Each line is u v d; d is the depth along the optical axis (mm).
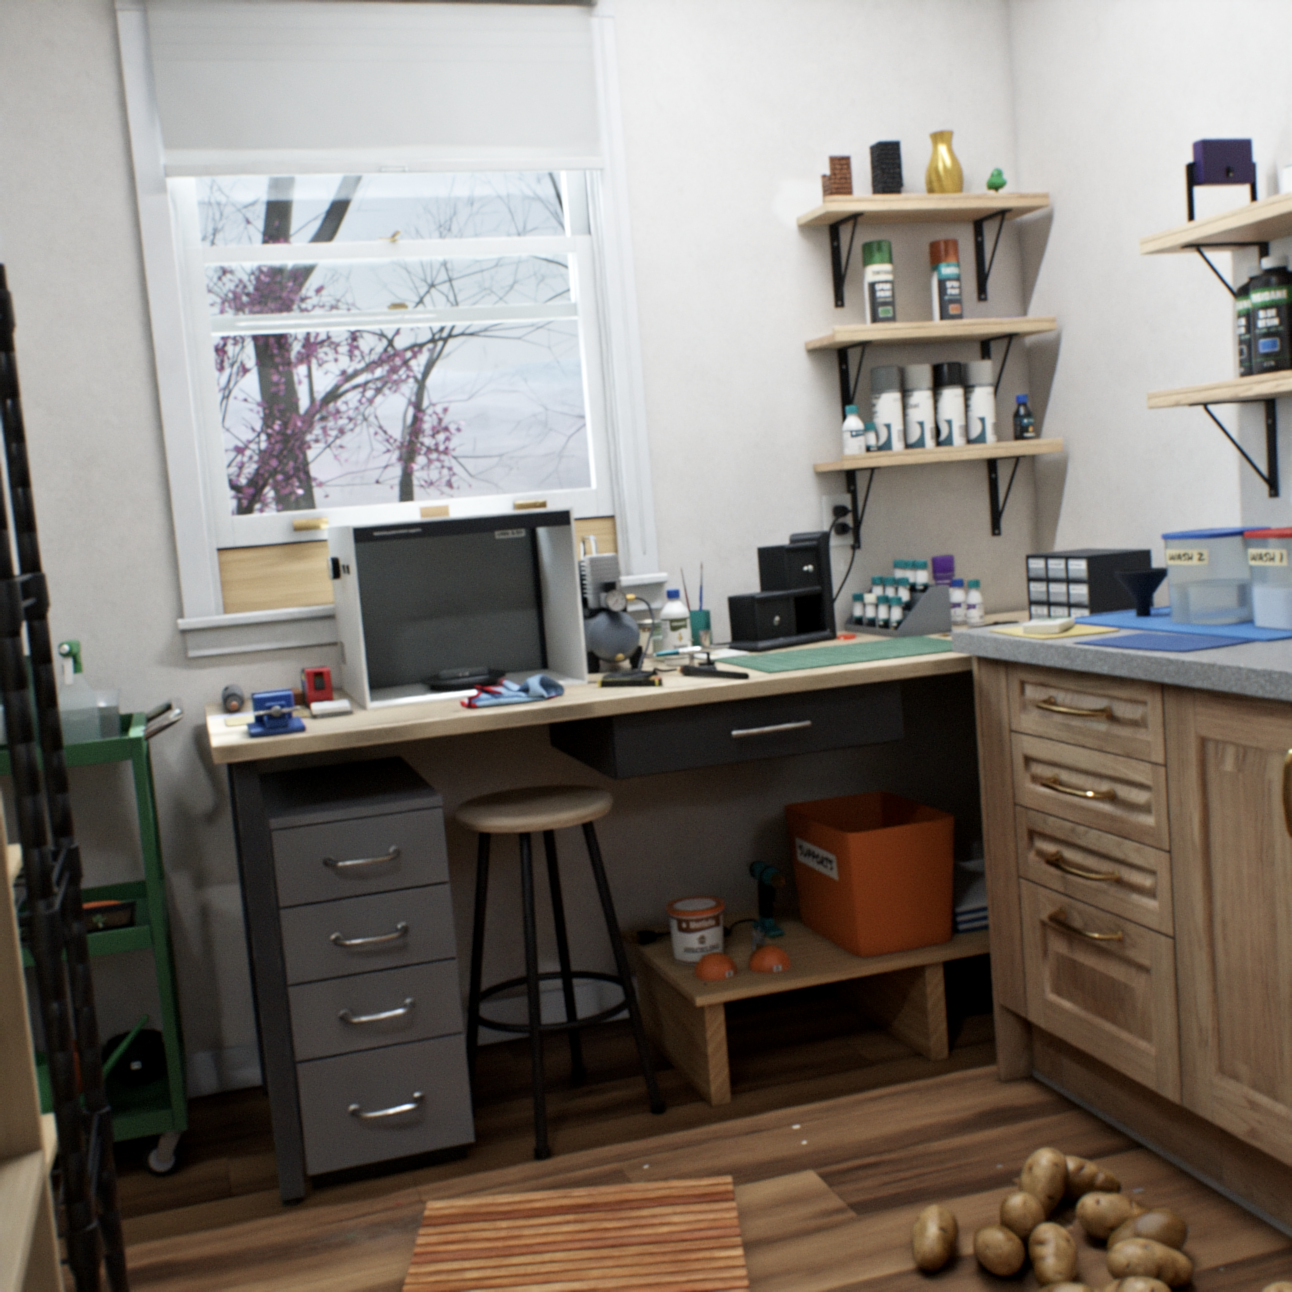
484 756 3213
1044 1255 2092
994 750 2724
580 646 2811
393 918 2569
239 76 2937
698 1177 2533
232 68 2932
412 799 2565
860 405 3414
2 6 2837
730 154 3281
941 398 3371
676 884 3363
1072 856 2521
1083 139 3234
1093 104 3188
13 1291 976
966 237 3462
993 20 3443
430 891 2585
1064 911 2553
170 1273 2353
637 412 3243
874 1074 2912
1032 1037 2834
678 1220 2344
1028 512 3558
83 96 2890
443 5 3048
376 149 3024
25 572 1705
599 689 2719
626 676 2840
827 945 3022
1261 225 2531
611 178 3191
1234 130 2791
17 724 1417
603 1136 2730
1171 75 2941
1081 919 2511
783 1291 2152
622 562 3290
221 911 3074
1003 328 3328
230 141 2941
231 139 2941
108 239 2921
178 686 3018
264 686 3068
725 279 3298
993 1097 2760
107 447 2947
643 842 3333
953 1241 2182
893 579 3304
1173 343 3022
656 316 3257
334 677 3108
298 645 3070
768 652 3105
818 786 3449
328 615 3065
